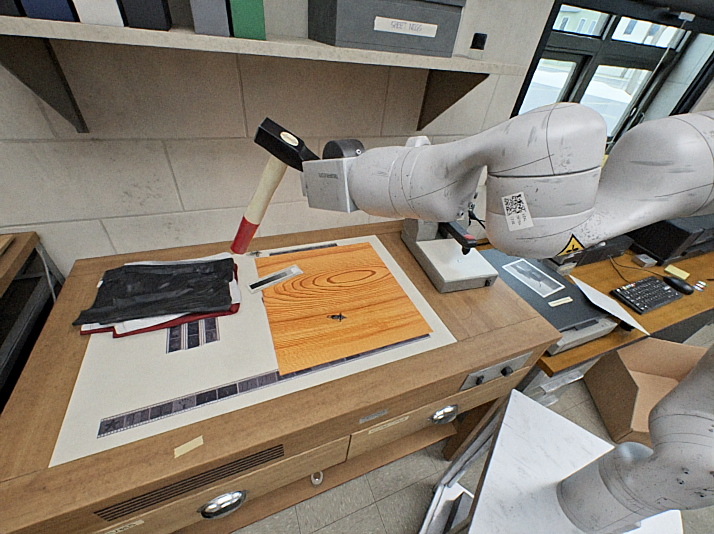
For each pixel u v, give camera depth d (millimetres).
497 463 645
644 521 590
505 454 661
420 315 805
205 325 712
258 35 493
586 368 1179
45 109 639
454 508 1058
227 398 583
